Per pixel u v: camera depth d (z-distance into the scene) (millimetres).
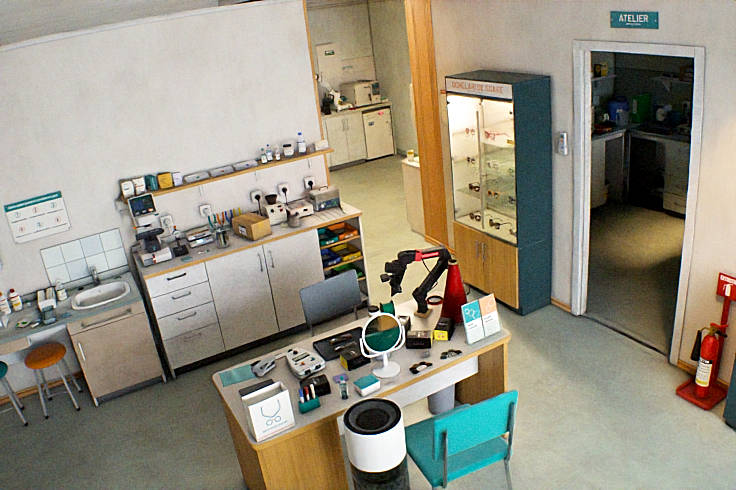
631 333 4308
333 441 2828
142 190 4321
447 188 5788
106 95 4130
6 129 3855
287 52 4699
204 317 4415
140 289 4659
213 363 4619
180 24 4239
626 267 5289
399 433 2308
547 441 3397
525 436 3464
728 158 3146
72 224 4263
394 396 3259
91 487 3412
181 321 4334
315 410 2774
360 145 9479
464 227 5017
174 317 4298
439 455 2539
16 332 3792
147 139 4365
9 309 4083
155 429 3908
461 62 5045
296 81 4807
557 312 4730
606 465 3145
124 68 4138
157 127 4376
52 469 3583
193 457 3614
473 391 3645
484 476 3211
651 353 4041
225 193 4786
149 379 4392
